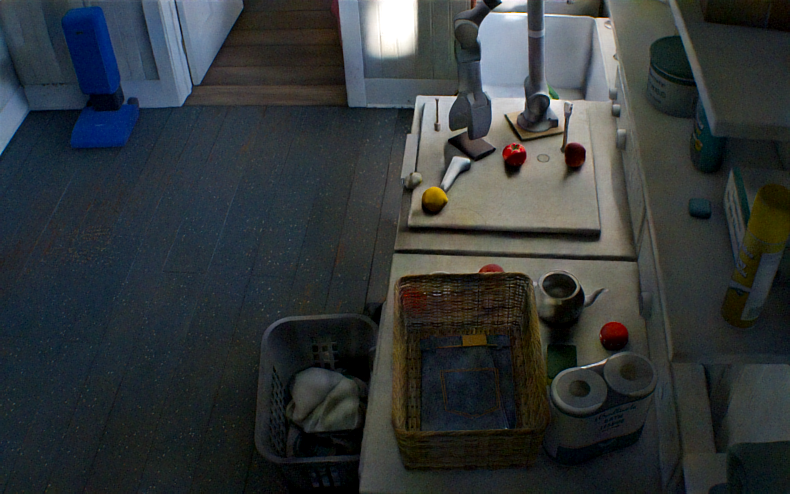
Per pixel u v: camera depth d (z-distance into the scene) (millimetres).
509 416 1763
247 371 3061
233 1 4829
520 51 3186
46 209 3765
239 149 4009
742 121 824
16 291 3390
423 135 2464
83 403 2968
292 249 3506
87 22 3753
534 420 1707
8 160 4062
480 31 3147
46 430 2880
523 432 1566
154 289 3372
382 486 1682
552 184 2288
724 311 1108
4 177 3962
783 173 1219
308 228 3593
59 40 4073
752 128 826
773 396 1351
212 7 4499
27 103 4360
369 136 4036
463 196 2266
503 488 1666
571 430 1595
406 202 2294
